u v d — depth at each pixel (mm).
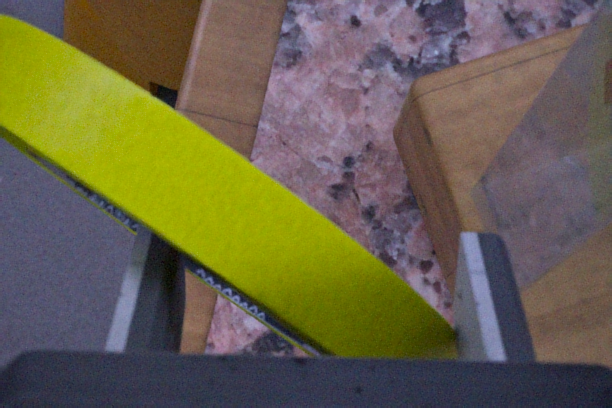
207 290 398
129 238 1334
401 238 403
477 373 201
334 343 243
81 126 237
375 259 242
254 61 414
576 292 350
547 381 200
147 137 234
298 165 406
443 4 420
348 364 202
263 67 414
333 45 415
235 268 233
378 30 417
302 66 413
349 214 404
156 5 1065
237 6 418
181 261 260
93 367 200
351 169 407
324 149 408
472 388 198
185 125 234
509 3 421
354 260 240
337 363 202
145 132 234
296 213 235
